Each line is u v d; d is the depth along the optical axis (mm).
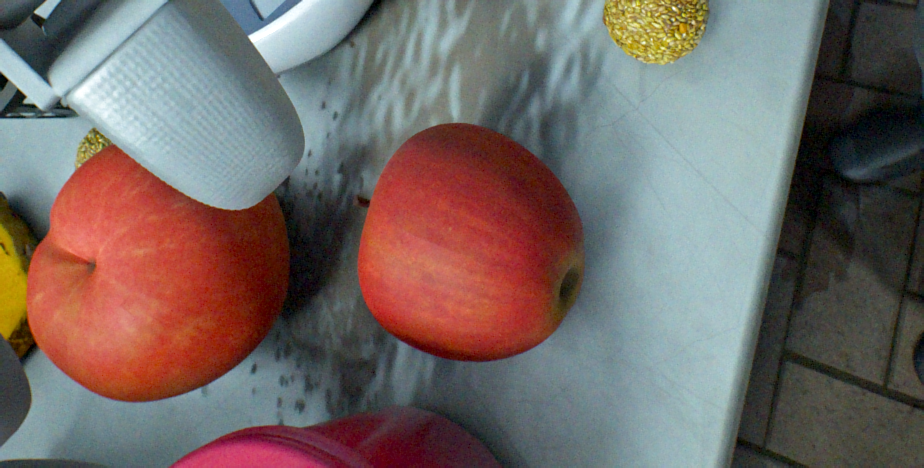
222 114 114
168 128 112
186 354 242
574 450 247
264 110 117
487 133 237
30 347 340
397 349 277
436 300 210
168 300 237
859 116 1001
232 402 297
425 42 305
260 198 123
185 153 114
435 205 214
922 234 940
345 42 319
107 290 238
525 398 257
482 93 289
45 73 110
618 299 254
